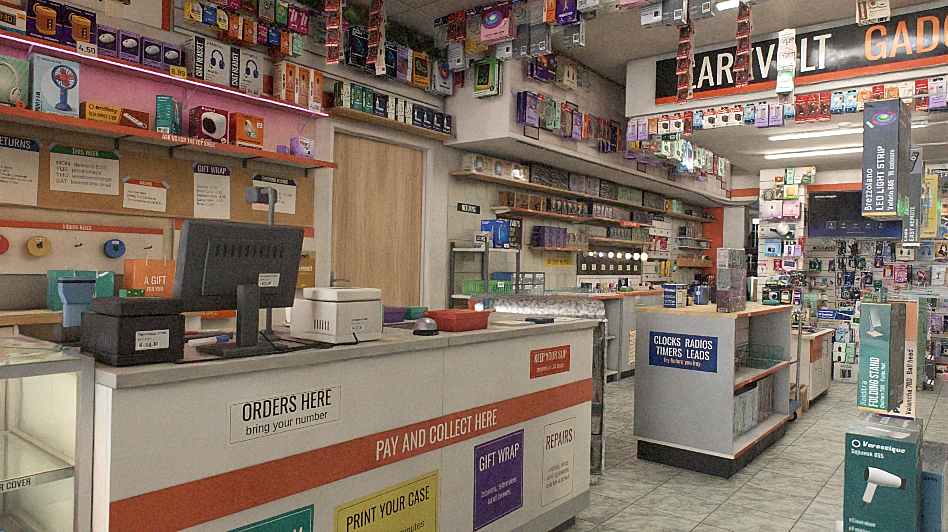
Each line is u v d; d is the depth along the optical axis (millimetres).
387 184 4710
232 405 1472
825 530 2829
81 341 1444
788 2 4100
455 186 5179
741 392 3965
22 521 1523
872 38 4210
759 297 7989
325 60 4131
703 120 4912
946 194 7410
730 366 3474
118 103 3170
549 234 5996
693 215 8942
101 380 1298
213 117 3353
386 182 4702
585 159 5581
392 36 4539
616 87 5982
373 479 1820
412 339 1938
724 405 3491
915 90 4035
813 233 7403
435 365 2017
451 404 2081
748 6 3309
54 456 1375
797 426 4713
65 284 1607
